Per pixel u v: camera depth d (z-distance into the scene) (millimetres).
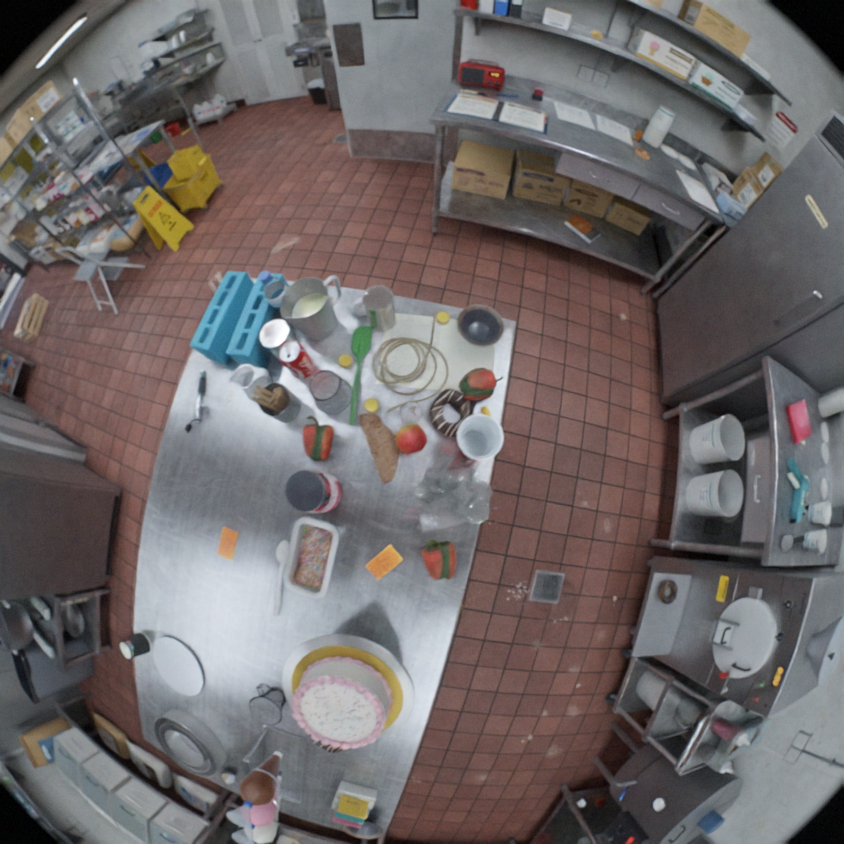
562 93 1169
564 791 1138
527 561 1585
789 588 575
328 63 1819
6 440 914
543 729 1355
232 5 1011
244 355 737
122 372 1805
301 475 632
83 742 700
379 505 768
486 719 1386
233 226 2063
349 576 732
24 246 1781
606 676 1423
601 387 1787
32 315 1800
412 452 750
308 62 1909
